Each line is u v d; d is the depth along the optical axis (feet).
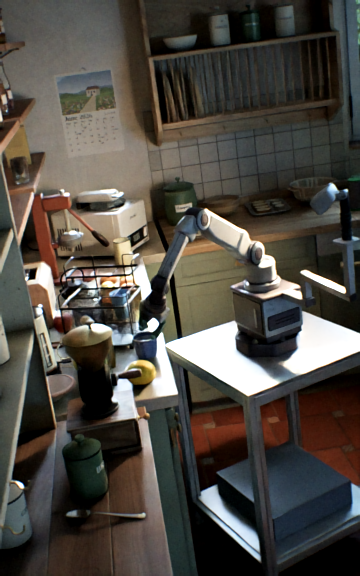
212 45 12.437
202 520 10.077
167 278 7.423
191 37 12.176
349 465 11.049
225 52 12.331
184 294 12.108
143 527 5.427
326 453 11.418
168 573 4.942
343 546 9.439
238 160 13.633
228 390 8.186
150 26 12.698
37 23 12.511
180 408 9.487
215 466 11.467
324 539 8.903
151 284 7.395
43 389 6.820
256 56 12.961
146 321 7.680
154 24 12.697
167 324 12.139
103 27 12.667
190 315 12.232
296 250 12.159
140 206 12.173
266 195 13.829
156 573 4.957
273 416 12.646
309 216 12.565
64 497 5.905
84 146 13.212
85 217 11.756
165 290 7.417
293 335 8.716
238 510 9.540
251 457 8.141
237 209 13.628
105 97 13.005
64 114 13.001
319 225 11.988
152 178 13.525
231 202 13.021
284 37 12.469
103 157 13.330
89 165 13.341
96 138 13.197
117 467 6.210
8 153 11.715
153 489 5.853
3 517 4.096
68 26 12.589
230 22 12.850
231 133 13.464
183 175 13.584
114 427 6.353
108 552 5.217
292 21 12.433
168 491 7.621
